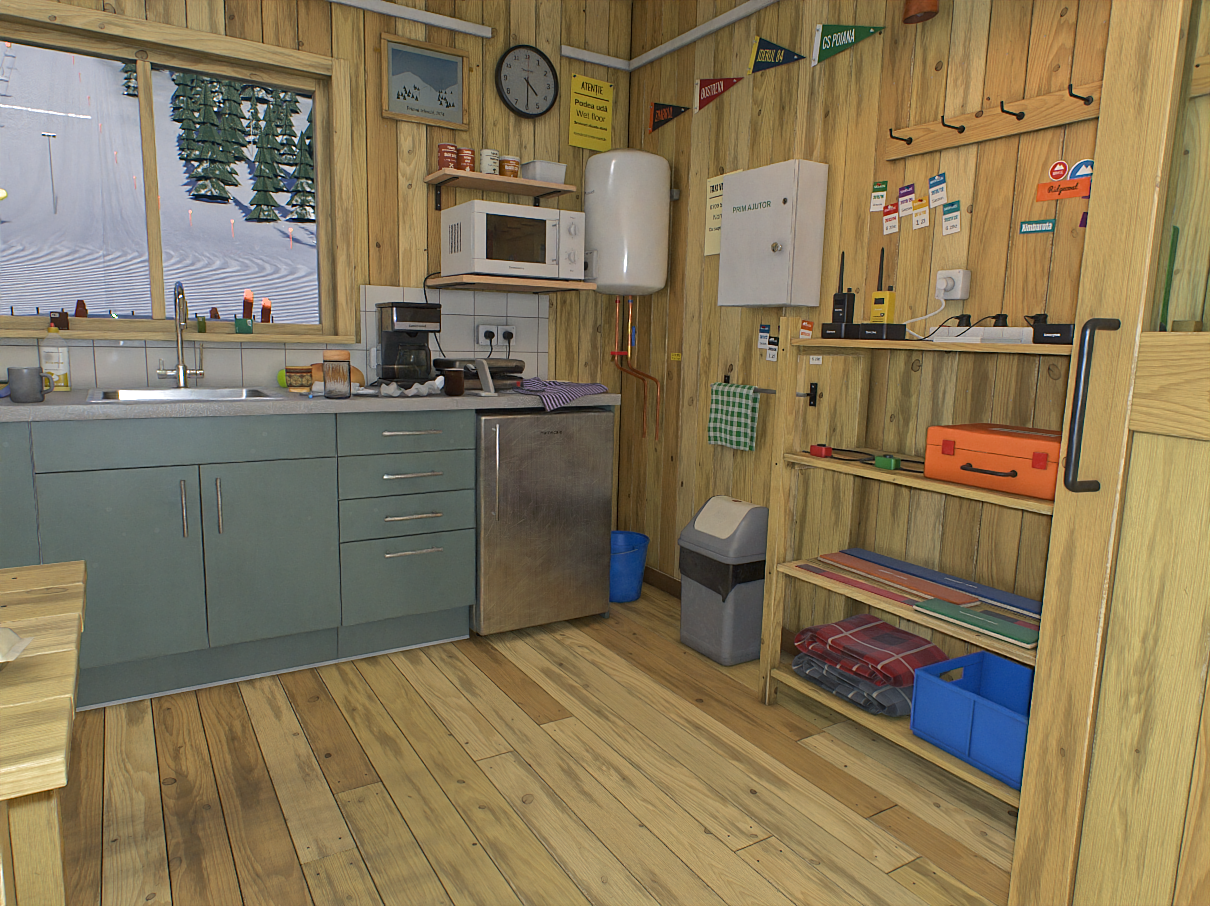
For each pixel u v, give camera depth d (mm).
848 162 2548
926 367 2349
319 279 3091
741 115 2960
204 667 2495
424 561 2761
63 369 2505
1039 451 1753
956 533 2297
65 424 2157
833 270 2628
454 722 2325
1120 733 1178
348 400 2506
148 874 1651
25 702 809
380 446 2621
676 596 3480
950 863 1755
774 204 2631
